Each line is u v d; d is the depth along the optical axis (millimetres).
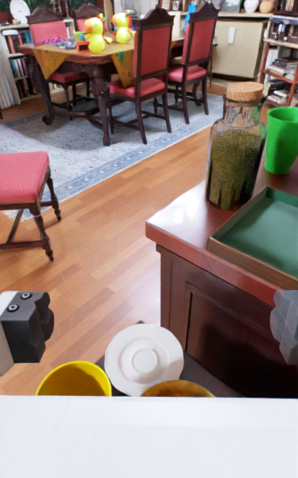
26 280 1632
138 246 1815
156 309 1457
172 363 437
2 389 1188
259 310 414
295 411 52
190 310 531
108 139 2896
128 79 2688
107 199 2230
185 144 2952
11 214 2122
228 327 481
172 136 3106
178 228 464
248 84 413
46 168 1682
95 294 1541
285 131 519
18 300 97
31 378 1218
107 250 1797
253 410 52
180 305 545
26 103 4217
